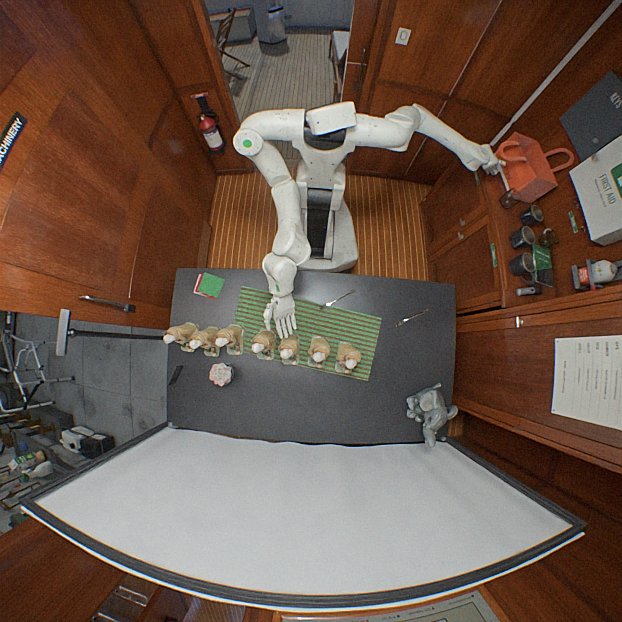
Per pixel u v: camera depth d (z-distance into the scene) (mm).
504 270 886
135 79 634
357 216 1864
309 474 766
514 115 906
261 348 873
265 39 2089
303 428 1035
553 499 632
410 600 241
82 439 1444
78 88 375
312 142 622
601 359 414
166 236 1192
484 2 350
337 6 1835
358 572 327
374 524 492
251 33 2108
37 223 417
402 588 254
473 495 549
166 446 813
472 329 1161
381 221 1862
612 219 452
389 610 364
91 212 636
